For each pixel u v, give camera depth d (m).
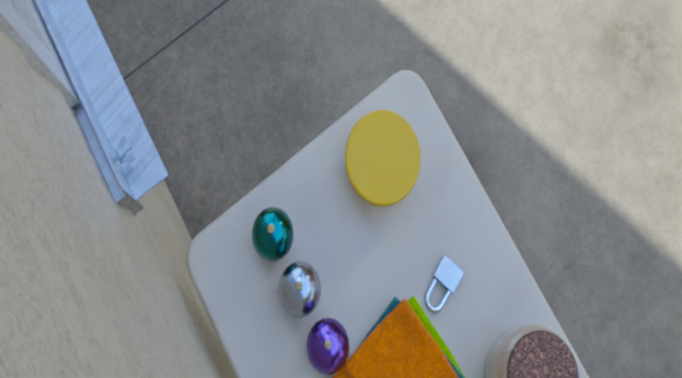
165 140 1.929
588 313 1.849
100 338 0.584
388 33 2.000
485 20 2.011
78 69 1.069
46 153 0.721
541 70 1.983
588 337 1.837
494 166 1.926
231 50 1.984
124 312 0.715
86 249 0.696
